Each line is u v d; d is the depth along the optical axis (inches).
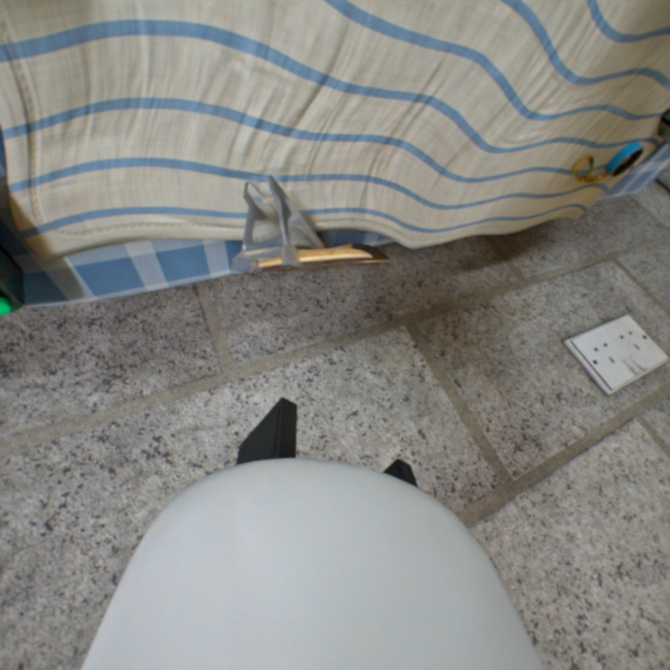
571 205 17.55
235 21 5.97
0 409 11.85
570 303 20.84
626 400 17.79
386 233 12.72
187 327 14.86
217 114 7.05
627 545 13.82
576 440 15.94
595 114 12.41
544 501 14.07
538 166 13.53
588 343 18.80
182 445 12.45
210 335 14.94
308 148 8.56
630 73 11.43
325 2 6.28
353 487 2.09
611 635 12.05
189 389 13.58
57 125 6.02
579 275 22.46
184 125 6.95
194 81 6.42
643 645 12.09
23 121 5.74
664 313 22.22
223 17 5.86
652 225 27.97
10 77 5.23
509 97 10.02
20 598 9.61
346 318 16.86
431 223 13.51
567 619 12.03
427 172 11.10
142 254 9.04
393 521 1.97
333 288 17.68
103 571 10.25
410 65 7.95
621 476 15.38
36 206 6.97
